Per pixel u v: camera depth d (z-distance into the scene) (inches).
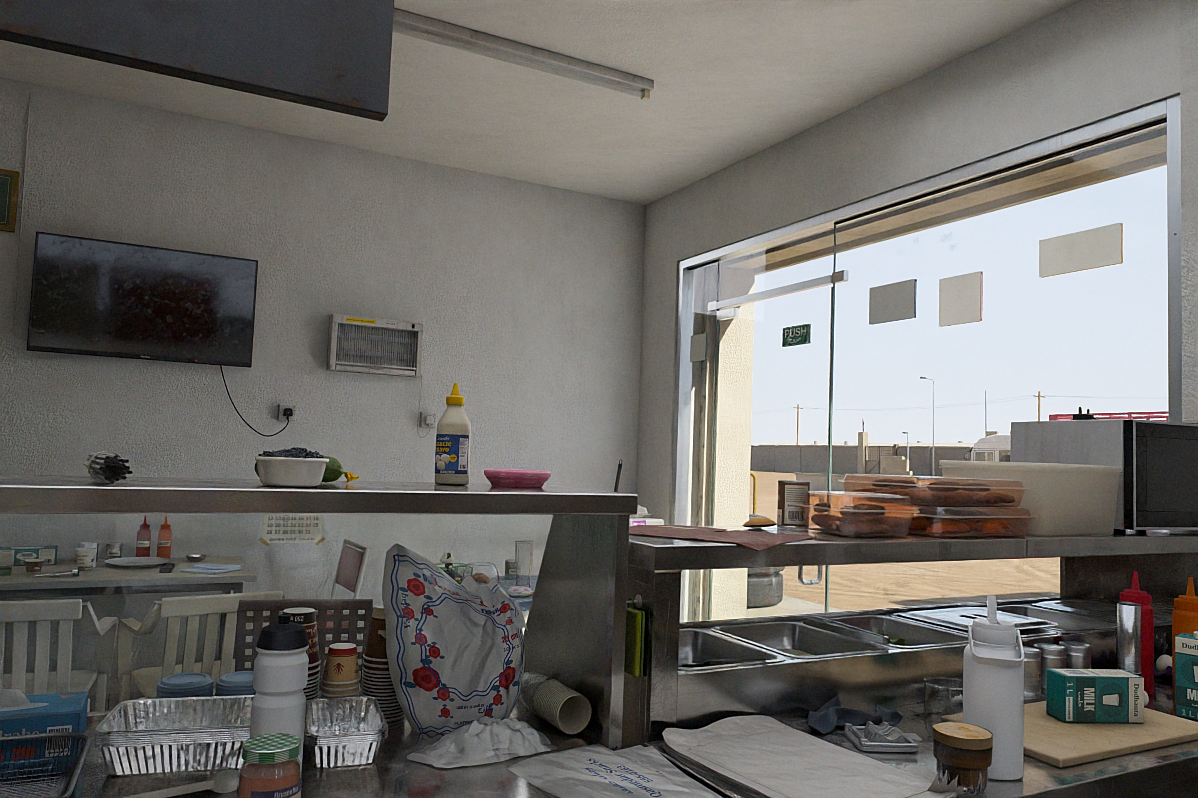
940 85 139.43
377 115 75.81
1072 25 119.53
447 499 50.87
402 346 187.04
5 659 154.62
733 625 77.87
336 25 73.85
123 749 48.76
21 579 135.04
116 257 162.45
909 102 145.06
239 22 70.16
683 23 128.90
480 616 59.95
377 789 48.50
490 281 201.34
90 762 50.91
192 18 68.51
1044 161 126.30
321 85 73.05
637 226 220.93
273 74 71.25
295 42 72.18
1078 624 89.89
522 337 204.61
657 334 213.10
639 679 59.36
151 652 165.52
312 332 181.95
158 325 165.34
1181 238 104.95
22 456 157.02
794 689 64.56
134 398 165.86
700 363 209.42
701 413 207.84
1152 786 57.28
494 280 201.83
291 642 47.85
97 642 161.39
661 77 147.45
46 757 48.84
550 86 152.73
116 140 166.16
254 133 178.06
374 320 184.28
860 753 57.64
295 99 72.98
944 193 151.25
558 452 207.87
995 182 153.14
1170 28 107.70
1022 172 148.44
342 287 185.26
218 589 147.98
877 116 151.43
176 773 49.72
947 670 72.32
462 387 197.09
